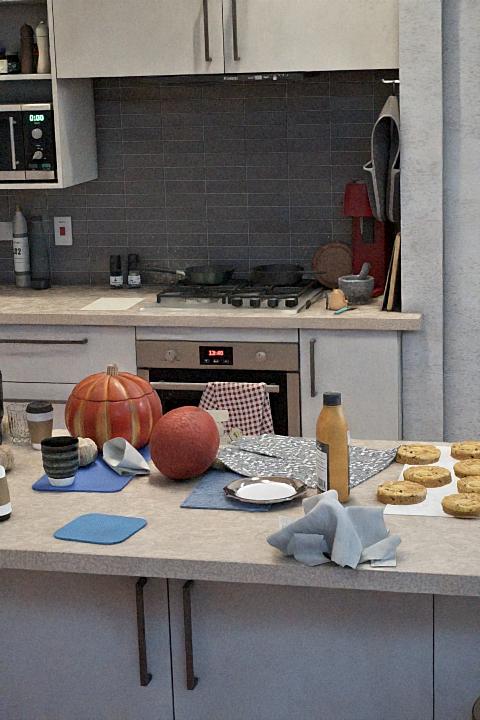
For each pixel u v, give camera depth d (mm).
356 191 5138
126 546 2695
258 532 2748
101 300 5342
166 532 2765
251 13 4924
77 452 3056
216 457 3108
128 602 3006
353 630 2897
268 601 2928
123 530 2771
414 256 4865
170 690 3029
